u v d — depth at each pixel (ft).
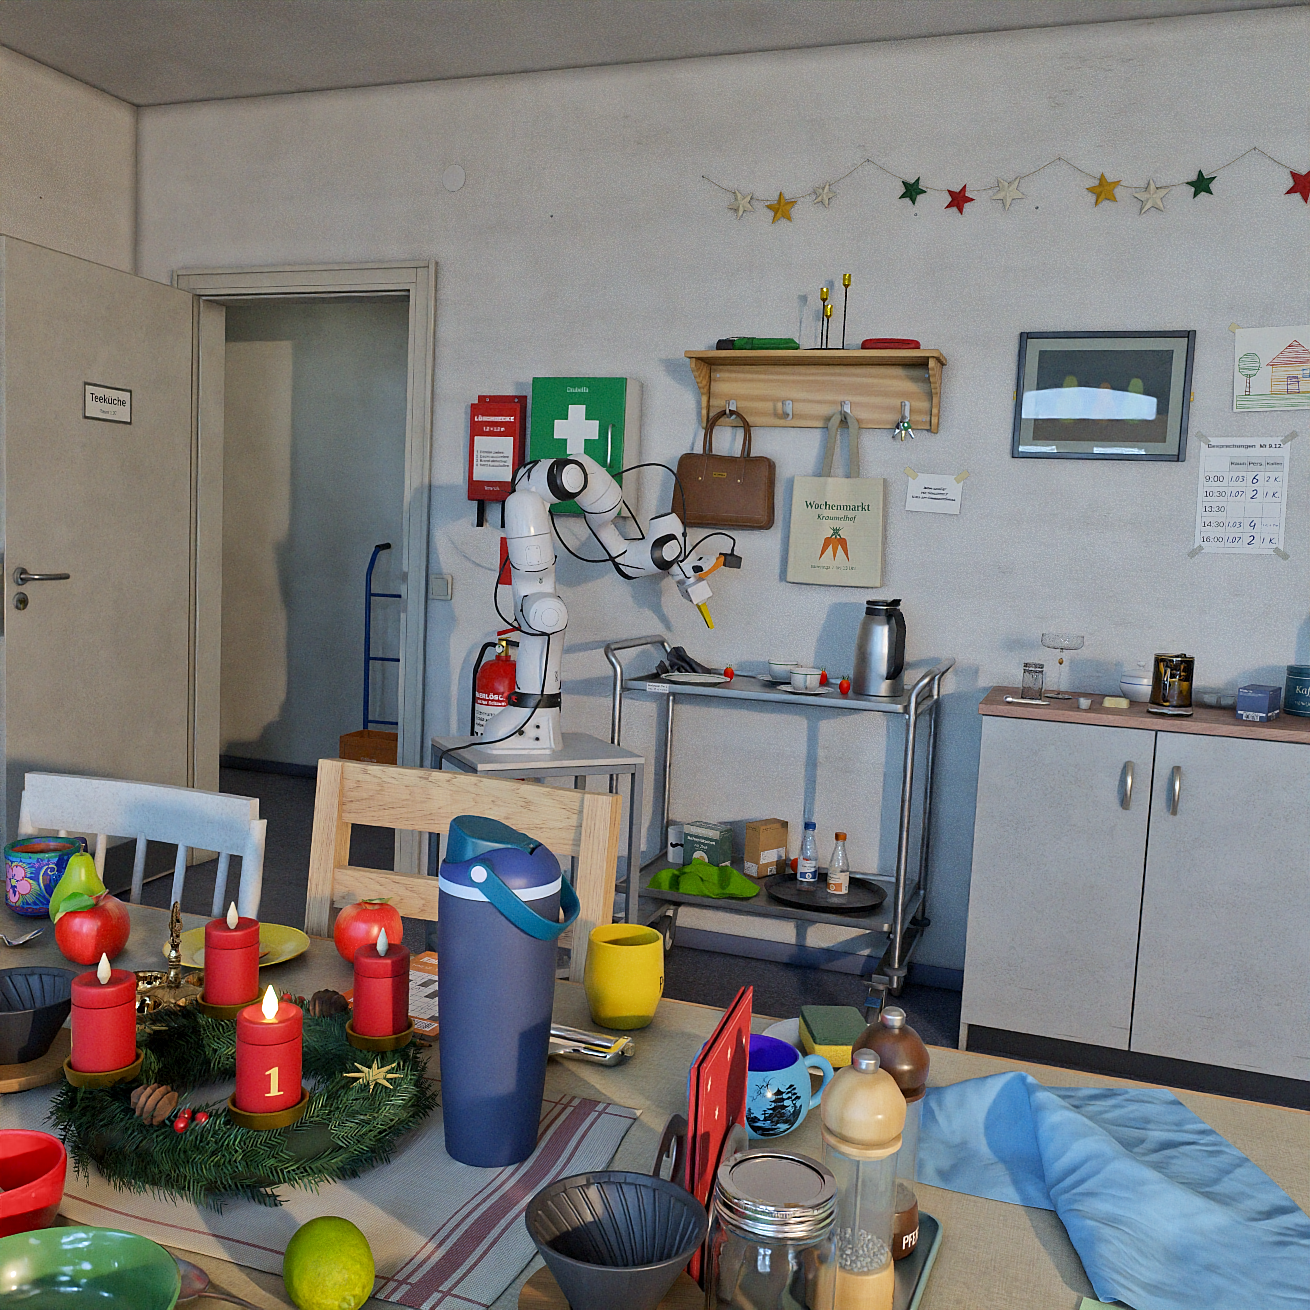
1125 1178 3.249
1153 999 9.789
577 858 11.217
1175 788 9.528
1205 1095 4.012
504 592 13.125
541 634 9.864
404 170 13.162
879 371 11.589
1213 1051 9.667
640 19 11.177
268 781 19.650
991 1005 10.219
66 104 13.313
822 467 11.704
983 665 11.522
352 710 19.706
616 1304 2.489
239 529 20.181
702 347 12.206
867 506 11.560
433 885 5.142
